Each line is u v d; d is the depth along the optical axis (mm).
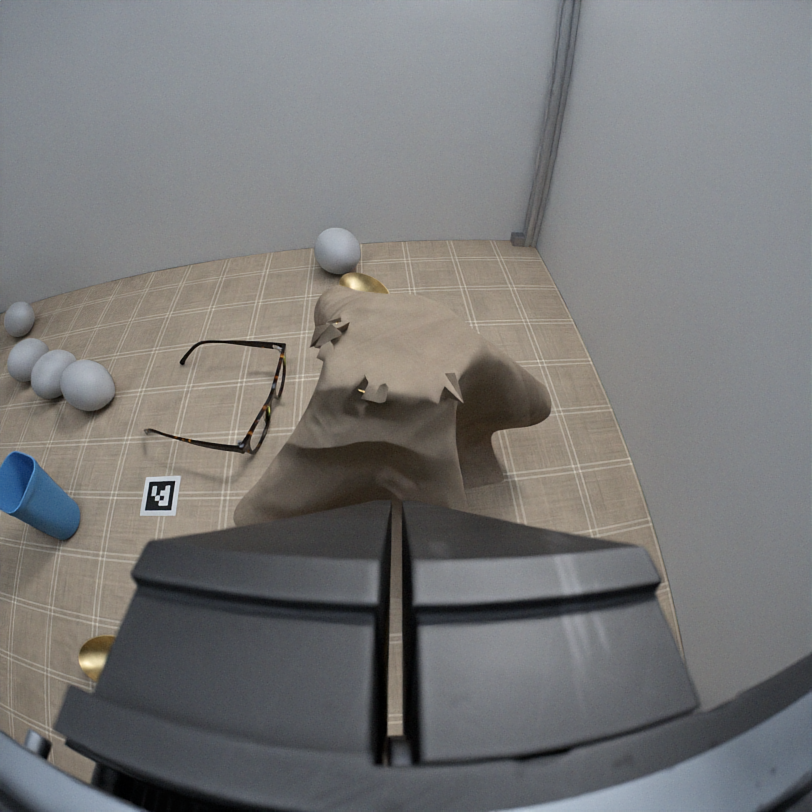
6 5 142
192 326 527
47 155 384
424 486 261
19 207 432
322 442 242
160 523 368
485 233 628
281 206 557
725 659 229
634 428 404
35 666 256
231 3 297
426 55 392
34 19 195
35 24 203
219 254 609
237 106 419
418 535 55
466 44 379
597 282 454
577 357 494
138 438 424
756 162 179
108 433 427
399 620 325
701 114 215
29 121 326
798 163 142
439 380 224
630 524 369
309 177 525
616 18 259
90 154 412
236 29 329
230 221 564
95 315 554
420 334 243
